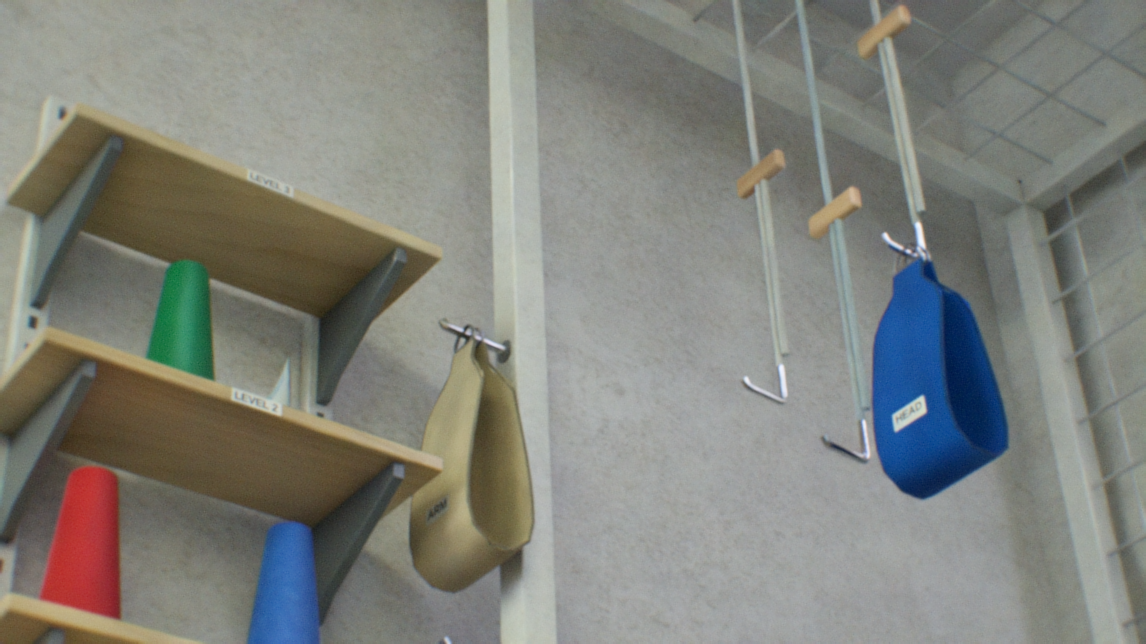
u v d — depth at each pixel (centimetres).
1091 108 293.7
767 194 216.0
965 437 174.3
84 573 162.7
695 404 242.3
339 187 222.6
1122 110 276.4
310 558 178.3
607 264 245.2
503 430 197.4
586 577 216.3
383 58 238.2
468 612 203.4
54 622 153.2
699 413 241.9
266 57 225.7
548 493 197.4
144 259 200.0
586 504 221.9
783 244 270.7
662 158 263.3
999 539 267.8
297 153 221.1
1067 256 287.8
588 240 245.2
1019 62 310.3
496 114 226.2
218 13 224.4
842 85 301.2
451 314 223.6
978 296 295.3
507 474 195.5
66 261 193.8
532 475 197.3
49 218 189.8
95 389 171.9
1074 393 269.1
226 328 202.2
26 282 187.2
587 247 244.4
